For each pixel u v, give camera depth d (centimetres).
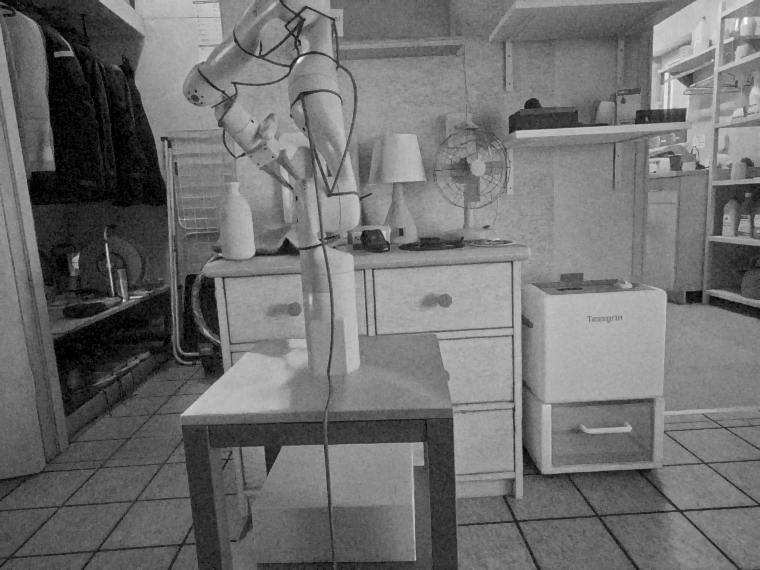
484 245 122.2
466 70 151.0
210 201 278.6
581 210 158.8
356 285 122.2
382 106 151.8
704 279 338.0
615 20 136.7
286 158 128.5
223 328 122.8
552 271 161.5
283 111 151.1
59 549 122.6
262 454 128.2
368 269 121.7
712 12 373.2
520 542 116.1
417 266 123.0
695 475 139.5
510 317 124.7
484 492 134.1
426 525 89.7
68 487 150.6
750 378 206.8
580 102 153.6
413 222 144.8
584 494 133.2
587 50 151.3
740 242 304.2
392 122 152.7
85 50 211.6
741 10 299.9
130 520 132.6
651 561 108.3
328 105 85.4
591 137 137.3
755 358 230.0
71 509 139.1
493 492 134.2
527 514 126.1
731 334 268.5
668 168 368.3
